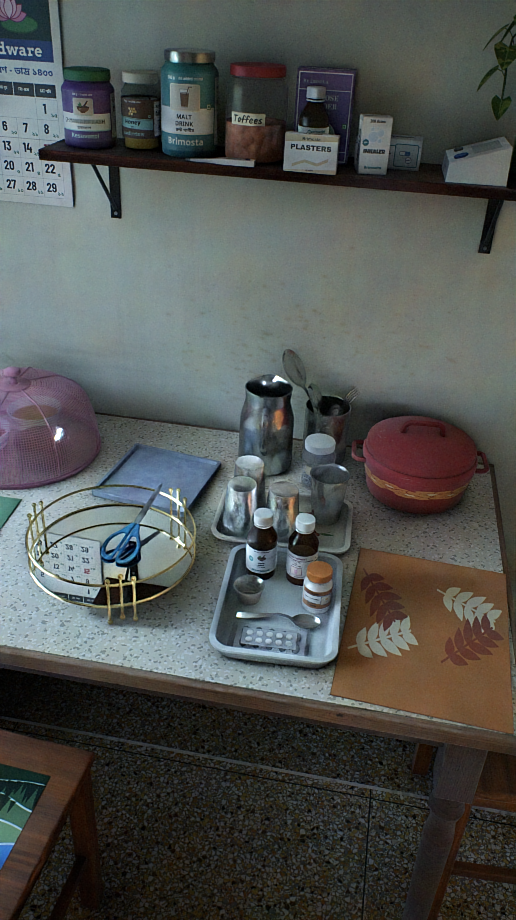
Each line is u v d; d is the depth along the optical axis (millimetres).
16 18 1437
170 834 1747
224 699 1144
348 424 1645
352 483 1618
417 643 1228
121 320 1721
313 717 1128
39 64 1471
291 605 1288
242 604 1285
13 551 1381
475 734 1087
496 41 1321
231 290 1637
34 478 1547
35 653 1179
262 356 1702
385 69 1374
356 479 1632
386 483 1509
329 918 1605
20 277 1713
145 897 1625
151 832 1749
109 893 1629
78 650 1187
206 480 1578
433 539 1466
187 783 1859
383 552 1422
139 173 1547
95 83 1363
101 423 1786
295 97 1341
